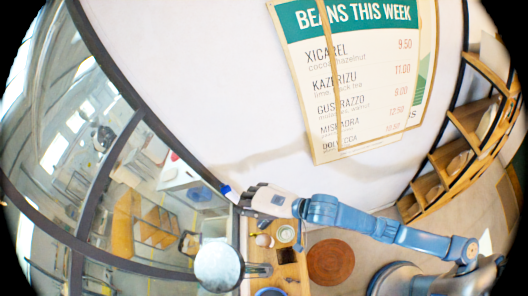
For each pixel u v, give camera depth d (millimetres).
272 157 703
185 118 521
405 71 370
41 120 1204
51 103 1682
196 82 428
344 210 406
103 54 263
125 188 3796
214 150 651
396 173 910
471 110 374
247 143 632
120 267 220
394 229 486
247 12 293
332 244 897
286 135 611
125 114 3487
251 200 521
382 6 229
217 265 385
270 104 506
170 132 552
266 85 455
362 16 268
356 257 1289
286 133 603
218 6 273
